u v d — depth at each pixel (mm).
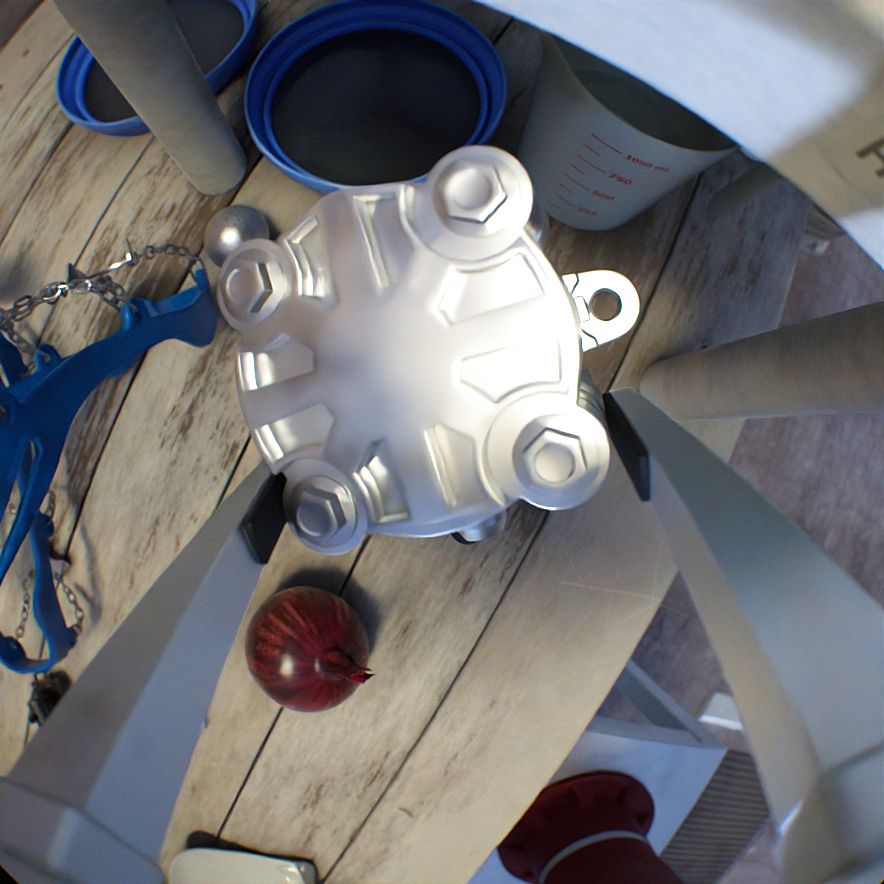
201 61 330
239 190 342
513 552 355
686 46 62
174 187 333
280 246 115
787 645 51
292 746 340
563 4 66
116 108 324
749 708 56
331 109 339
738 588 62
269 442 122
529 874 529
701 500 81
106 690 66
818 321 186
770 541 68
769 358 213
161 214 333
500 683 353
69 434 326
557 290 102
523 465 110
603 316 361
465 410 106
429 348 106
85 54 310
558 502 111
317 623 284
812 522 1232
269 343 114
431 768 349
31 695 319
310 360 118
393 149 344
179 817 330
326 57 340
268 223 340
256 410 118
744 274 371
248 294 114
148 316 236
